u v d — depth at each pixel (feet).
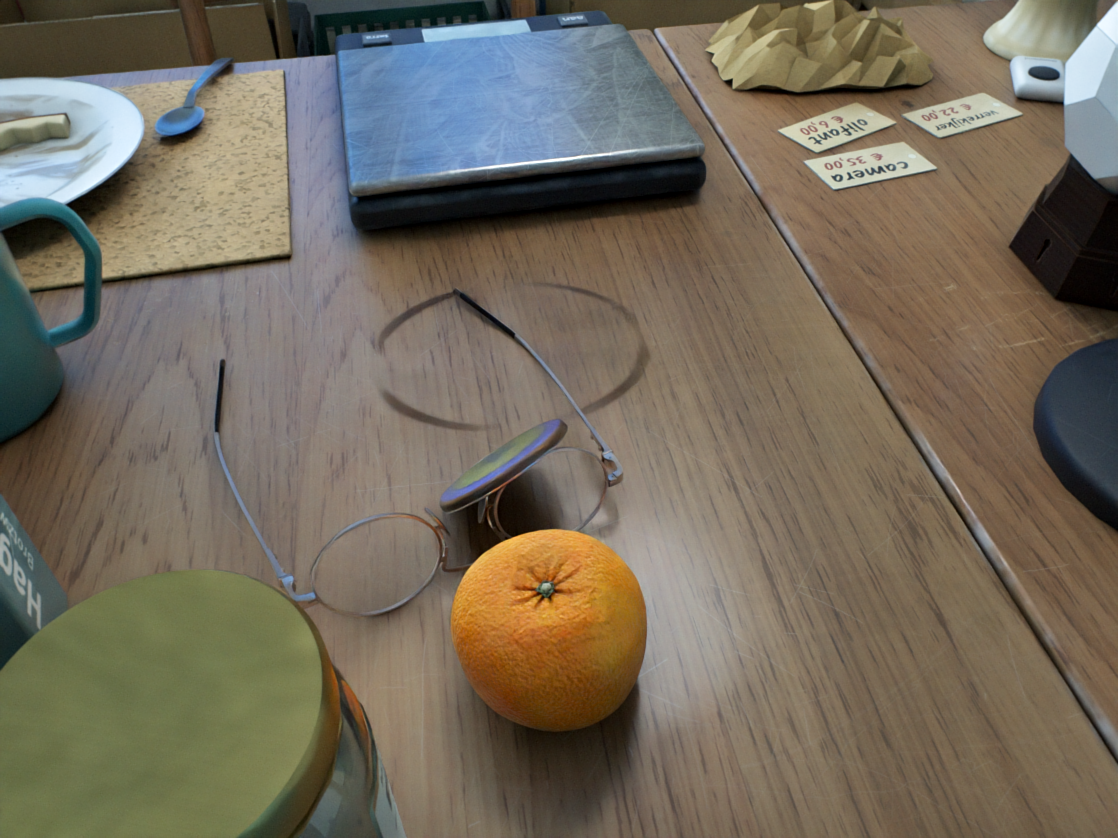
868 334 1.434
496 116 1.749
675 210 1.702
